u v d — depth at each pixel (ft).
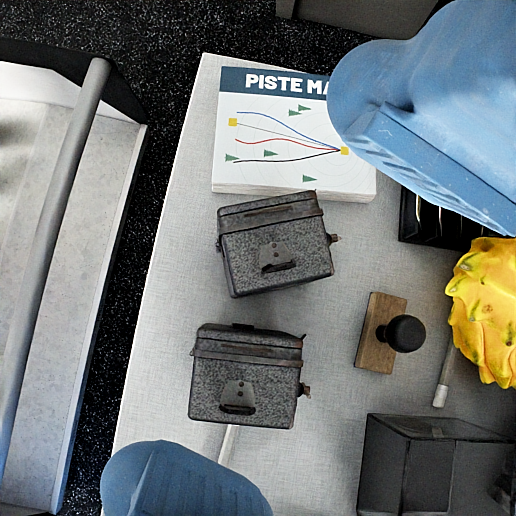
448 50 0.204
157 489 0.337
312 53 4.199
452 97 0.197
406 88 0.267
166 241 1.064
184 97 4.024
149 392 1.006
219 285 1.057
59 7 4.091
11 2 4.065
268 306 1.058
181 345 1.029
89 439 3.493
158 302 1.040
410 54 0.285
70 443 3.102
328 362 1.048
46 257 2.409
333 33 4.256
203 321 1.041
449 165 0.257
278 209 0.809
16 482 2.971
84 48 4.036
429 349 1.071
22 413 3.048
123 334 3.653
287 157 1.054
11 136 3.341
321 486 1.000
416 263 1.102
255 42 4.172
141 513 0.302
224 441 0.983
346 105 0.319
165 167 3.905
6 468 2.969
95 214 3.348
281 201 0.821
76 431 3.214
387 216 1.116
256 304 1.057
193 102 1.126
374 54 0.303
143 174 3.880
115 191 3.402
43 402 3.092
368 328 1.024
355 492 1.003
